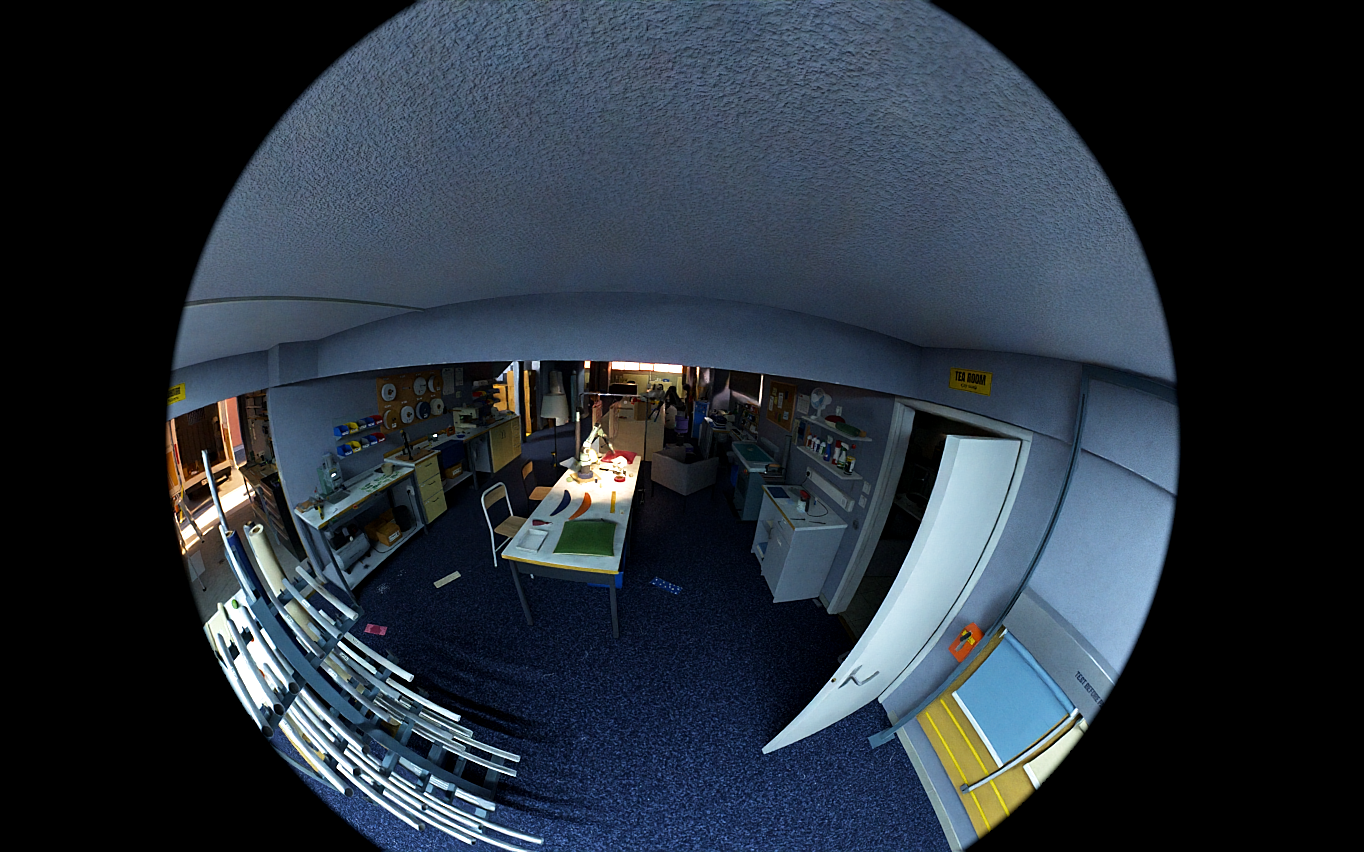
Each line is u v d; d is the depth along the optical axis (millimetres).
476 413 3837
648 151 278
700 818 541
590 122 205
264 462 1135
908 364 1326
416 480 2473
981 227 197
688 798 676
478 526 2992
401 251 433
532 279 941
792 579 2244
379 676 336
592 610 2120
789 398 3503
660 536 3358
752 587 2532
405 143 121
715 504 4272
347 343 1115
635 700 1347
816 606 2214
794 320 1260
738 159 281
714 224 514
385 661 391
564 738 982
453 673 1162
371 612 1258
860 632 1813
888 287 638
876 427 1877
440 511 2882
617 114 195
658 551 3062
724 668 1637
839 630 1884
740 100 162
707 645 1855
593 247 670
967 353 952
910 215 280
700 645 1855
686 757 953
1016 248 173
